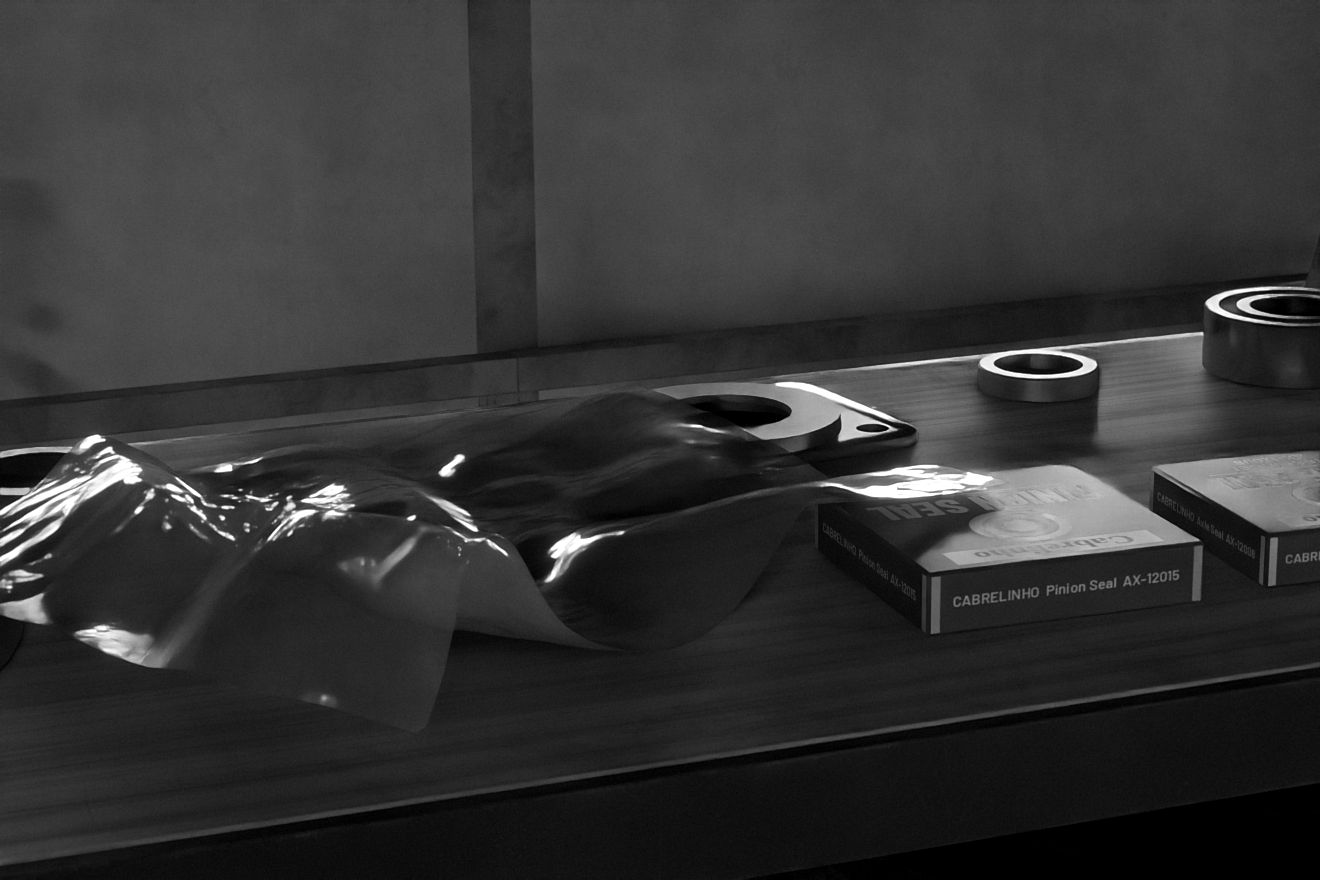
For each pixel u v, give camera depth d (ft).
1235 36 12.214
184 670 2.745
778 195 11.653
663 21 11.297
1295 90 12.383
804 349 11.717
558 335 11.468
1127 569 2.864
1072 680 2.693
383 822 2.402
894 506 3.011
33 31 10.457
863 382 3.774
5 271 10.635
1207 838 8.435
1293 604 2.896
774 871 2.546
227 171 10.836
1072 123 12.042
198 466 3.424
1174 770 2.671
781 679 2.705
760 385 3.629
